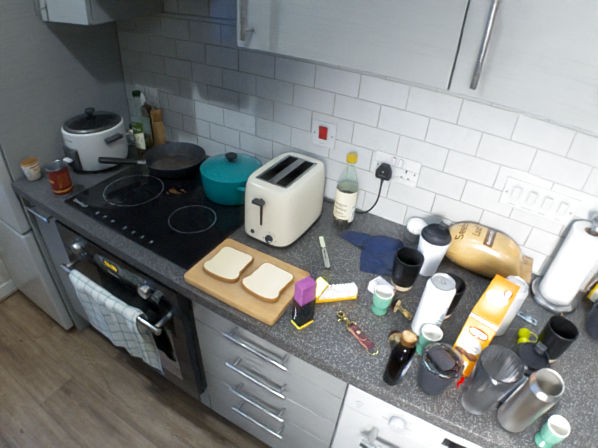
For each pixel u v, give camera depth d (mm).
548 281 1001
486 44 593
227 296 946
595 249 874
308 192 1116
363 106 1147
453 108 1017
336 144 1261
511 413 688
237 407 1333
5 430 1417
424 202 1204
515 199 1041
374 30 714
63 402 1568
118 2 1160
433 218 1216
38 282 1670
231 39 1255
